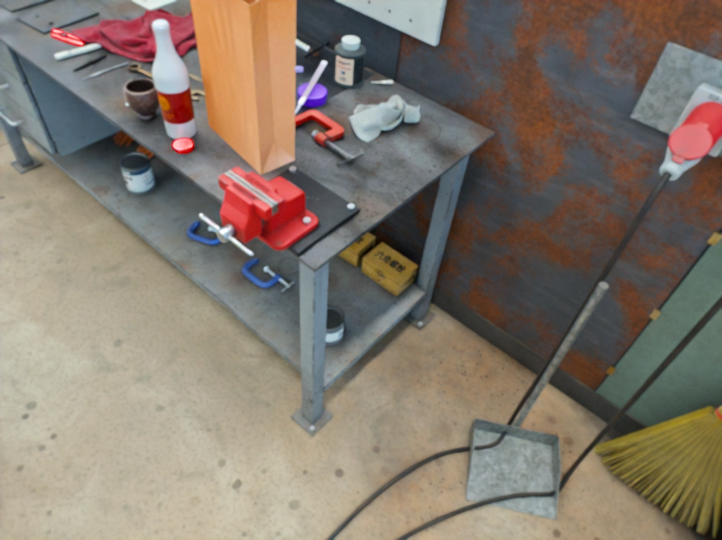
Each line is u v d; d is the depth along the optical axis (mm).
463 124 1550
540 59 1369
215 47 1234
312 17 1808
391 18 1573
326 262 1175
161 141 1403
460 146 1479
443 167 1413
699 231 1337
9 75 1957
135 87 1446
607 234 1509
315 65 1708
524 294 1843
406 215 2029
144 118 1453
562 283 1708
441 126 1536
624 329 1645
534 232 1673
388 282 1956
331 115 1534
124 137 2433
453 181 1617
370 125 1467
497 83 1484
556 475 1735
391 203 1306
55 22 1756
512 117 1510
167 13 1817
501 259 1827
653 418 1759
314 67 1700
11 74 1945
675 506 1670
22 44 1668
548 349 1910
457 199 1813
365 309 1923
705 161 1242
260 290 1947
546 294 1777
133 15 1843
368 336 1848
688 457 1559
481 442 1826
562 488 1731
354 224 1250
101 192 2226
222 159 1372
